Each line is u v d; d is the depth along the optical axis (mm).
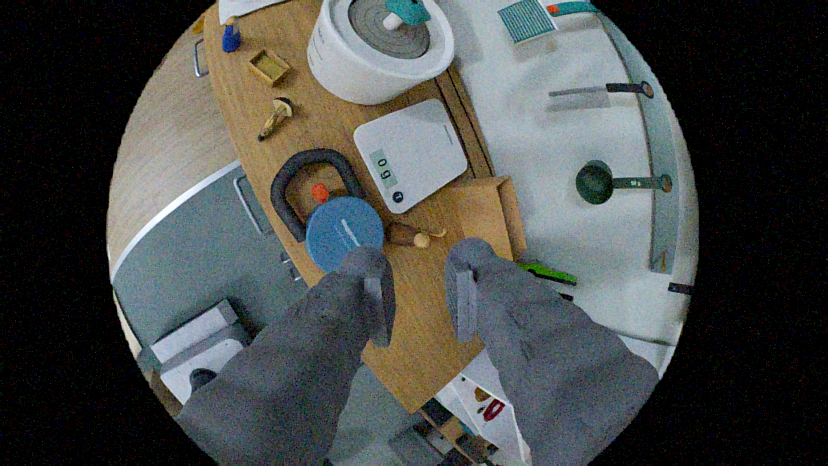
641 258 326
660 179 212
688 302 195
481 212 425
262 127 291
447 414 1190
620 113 254
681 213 209
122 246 581
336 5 212
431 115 409
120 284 553
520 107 408
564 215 454
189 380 623
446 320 496
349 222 337
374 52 249
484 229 439
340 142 353
